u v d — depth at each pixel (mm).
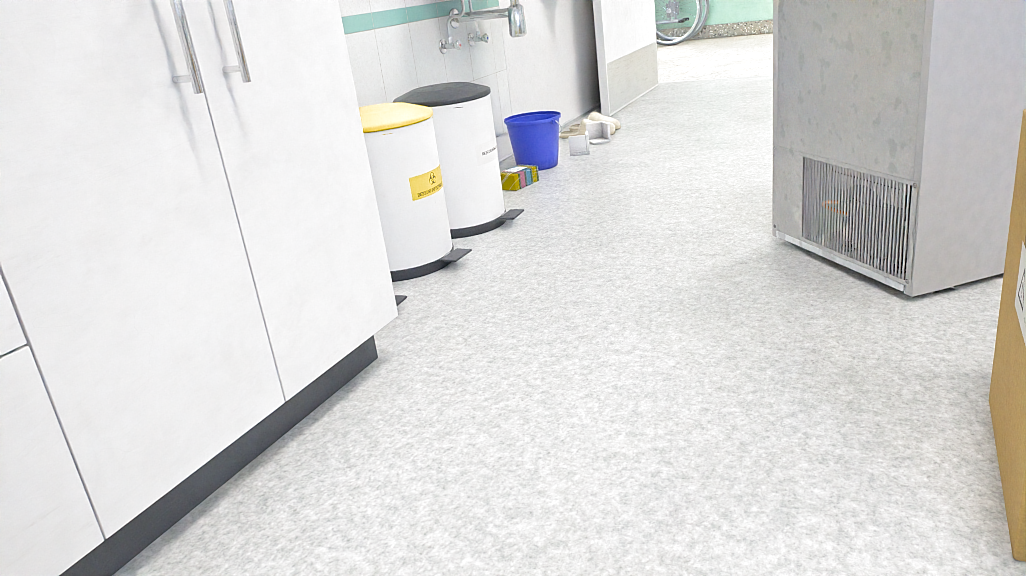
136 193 1002
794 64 1762
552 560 1003
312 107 1300
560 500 1116
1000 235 1580
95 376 962
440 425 1348
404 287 2008
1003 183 1538
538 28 3510
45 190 893
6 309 860
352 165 1406
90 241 947
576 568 985
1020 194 1031
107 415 980
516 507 1113
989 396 1212
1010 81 1463
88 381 954
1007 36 1428
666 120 3698
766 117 3482
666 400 1336
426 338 1695
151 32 1010
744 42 6480
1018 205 1042
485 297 1876
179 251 1068
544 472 1184
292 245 1273
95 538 974
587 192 2659
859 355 1401
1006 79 1458
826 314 1571
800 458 1140
